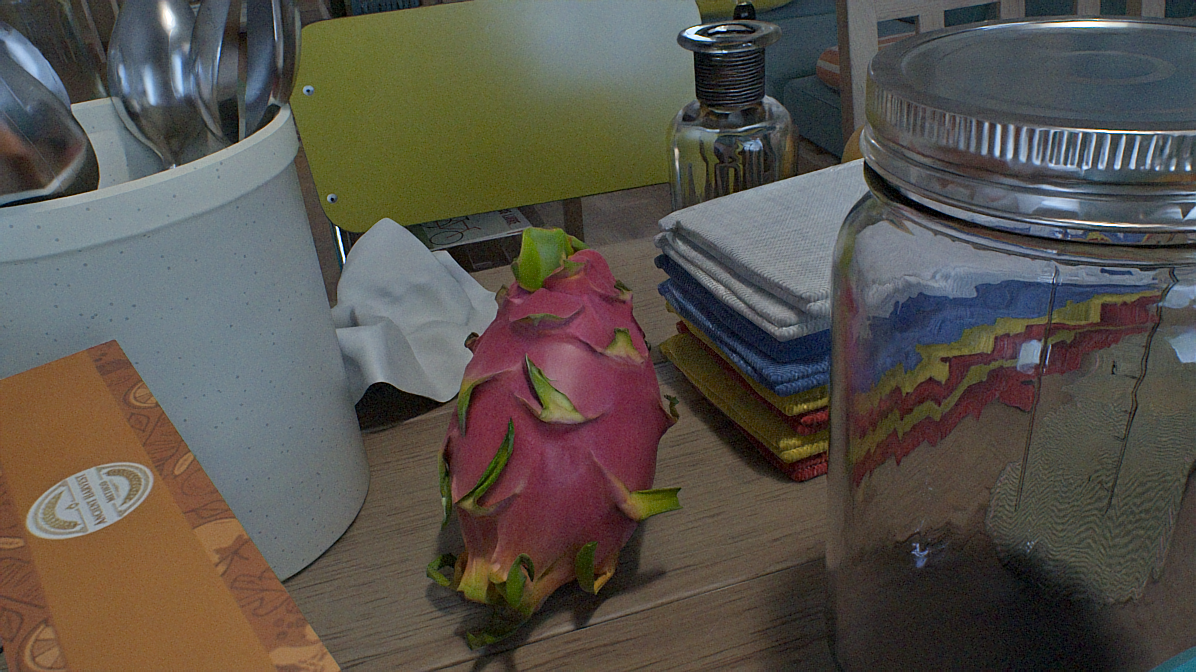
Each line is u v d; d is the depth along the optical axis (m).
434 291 0.454
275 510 0.309
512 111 0.887
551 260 0.312
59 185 0.237
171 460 0.169
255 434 0.295
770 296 0.331
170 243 0.257
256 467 0.299
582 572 0.279
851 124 0.970
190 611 0.135
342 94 0.852
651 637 0.287
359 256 0.462
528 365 0.280
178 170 0.251
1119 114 0.153
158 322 0.263
